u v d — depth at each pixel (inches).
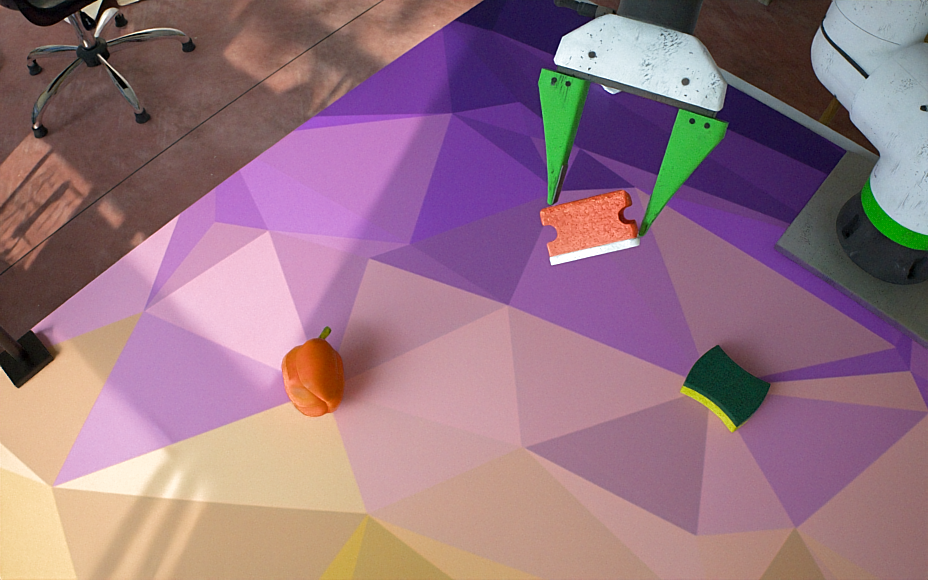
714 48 89.65
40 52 87.78
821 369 34.52
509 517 31.24
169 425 33.96
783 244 37.97
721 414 33.03
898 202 33.25
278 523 31.33
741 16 93.30
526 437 33.21
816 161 41.89
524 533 30.84
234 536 31.04
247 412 34.25
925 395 33.51
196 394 34.81
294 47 91.72
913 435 32.43
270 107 85.71
